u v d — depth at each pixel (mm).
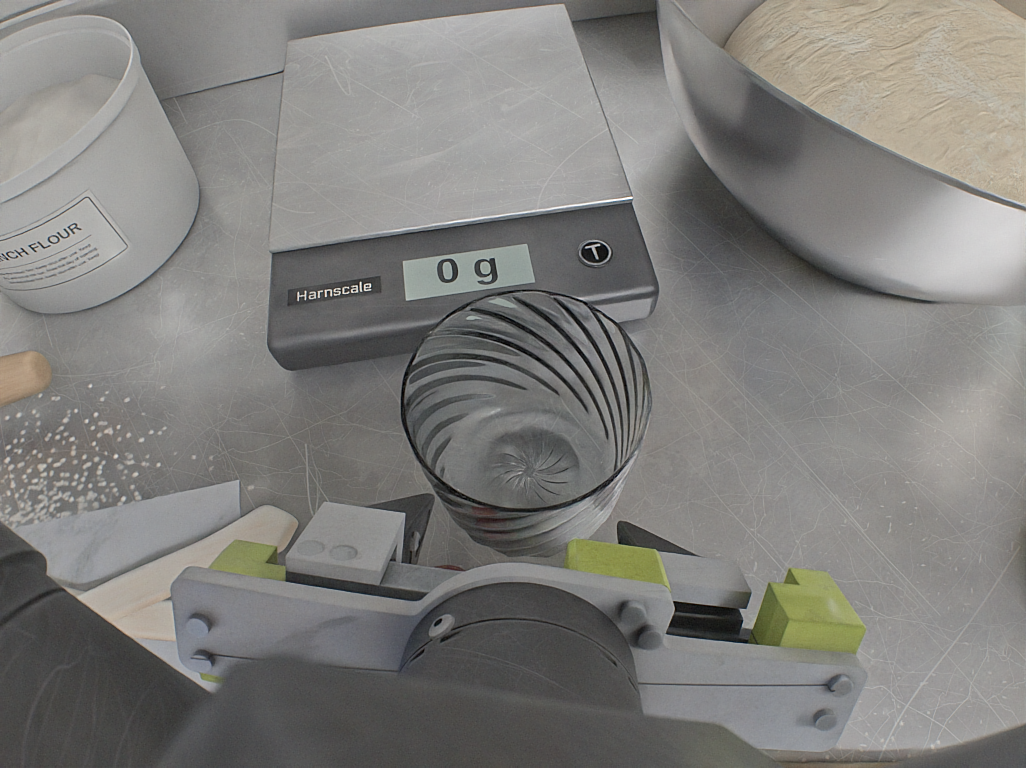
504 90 351
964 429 283
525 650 111
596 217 311
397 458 283
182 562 245
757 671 136
